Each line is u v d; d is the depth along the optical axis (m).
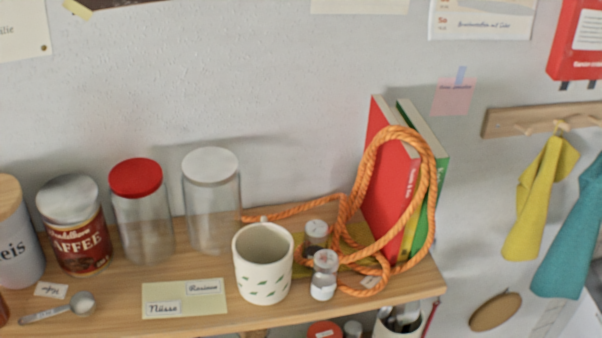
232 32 0.748
